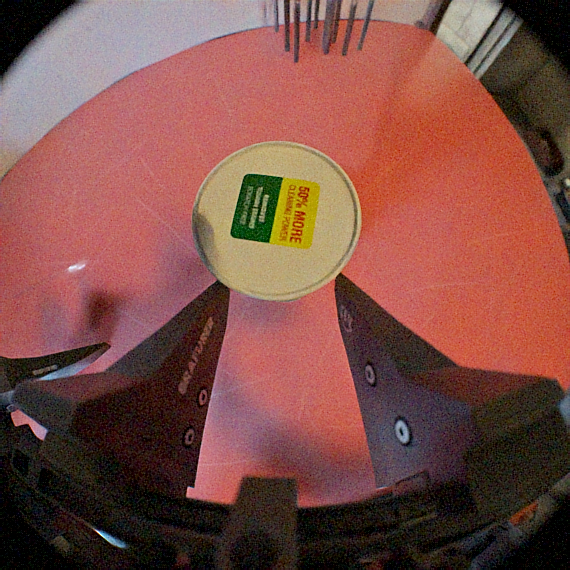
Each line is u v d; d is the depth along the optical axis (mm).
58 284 267
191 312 74
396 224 269
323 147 278
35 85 181
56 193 281
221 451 247
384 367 56
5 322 262
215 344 86
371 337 63
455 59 304
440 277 263
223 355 258
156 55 289
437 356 51
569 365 245
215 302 85
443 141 280
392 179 274
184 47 301
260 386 255
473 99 291
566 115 689
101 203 276
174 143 282
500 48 628
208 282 265
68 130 294
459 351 255
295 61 291
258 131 281
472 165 277
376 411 62
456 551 107
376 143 279
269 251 88
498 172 277
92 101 299
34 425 245
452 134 282
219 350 89
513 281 261
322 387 254
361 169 275
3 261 273
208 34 293
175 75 297
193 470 63
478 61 853
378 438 61
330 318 260
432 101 288
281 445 248
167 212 273
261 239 88
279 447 248
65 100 264
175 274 266
